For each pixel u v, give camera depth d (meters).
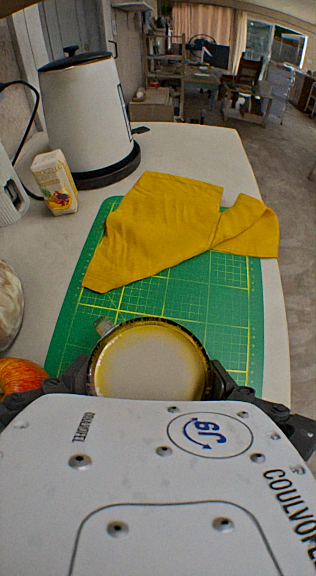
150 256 0.280
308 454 0.061
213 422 0.068
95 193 0.363
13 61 0.325
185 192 0.351
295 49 5.656
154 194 0.342
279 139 2.205
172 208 0.318
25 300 0.273
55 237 0.321
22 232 0.331
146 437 0.059
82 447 0.051
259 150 2.019
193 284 0.273
